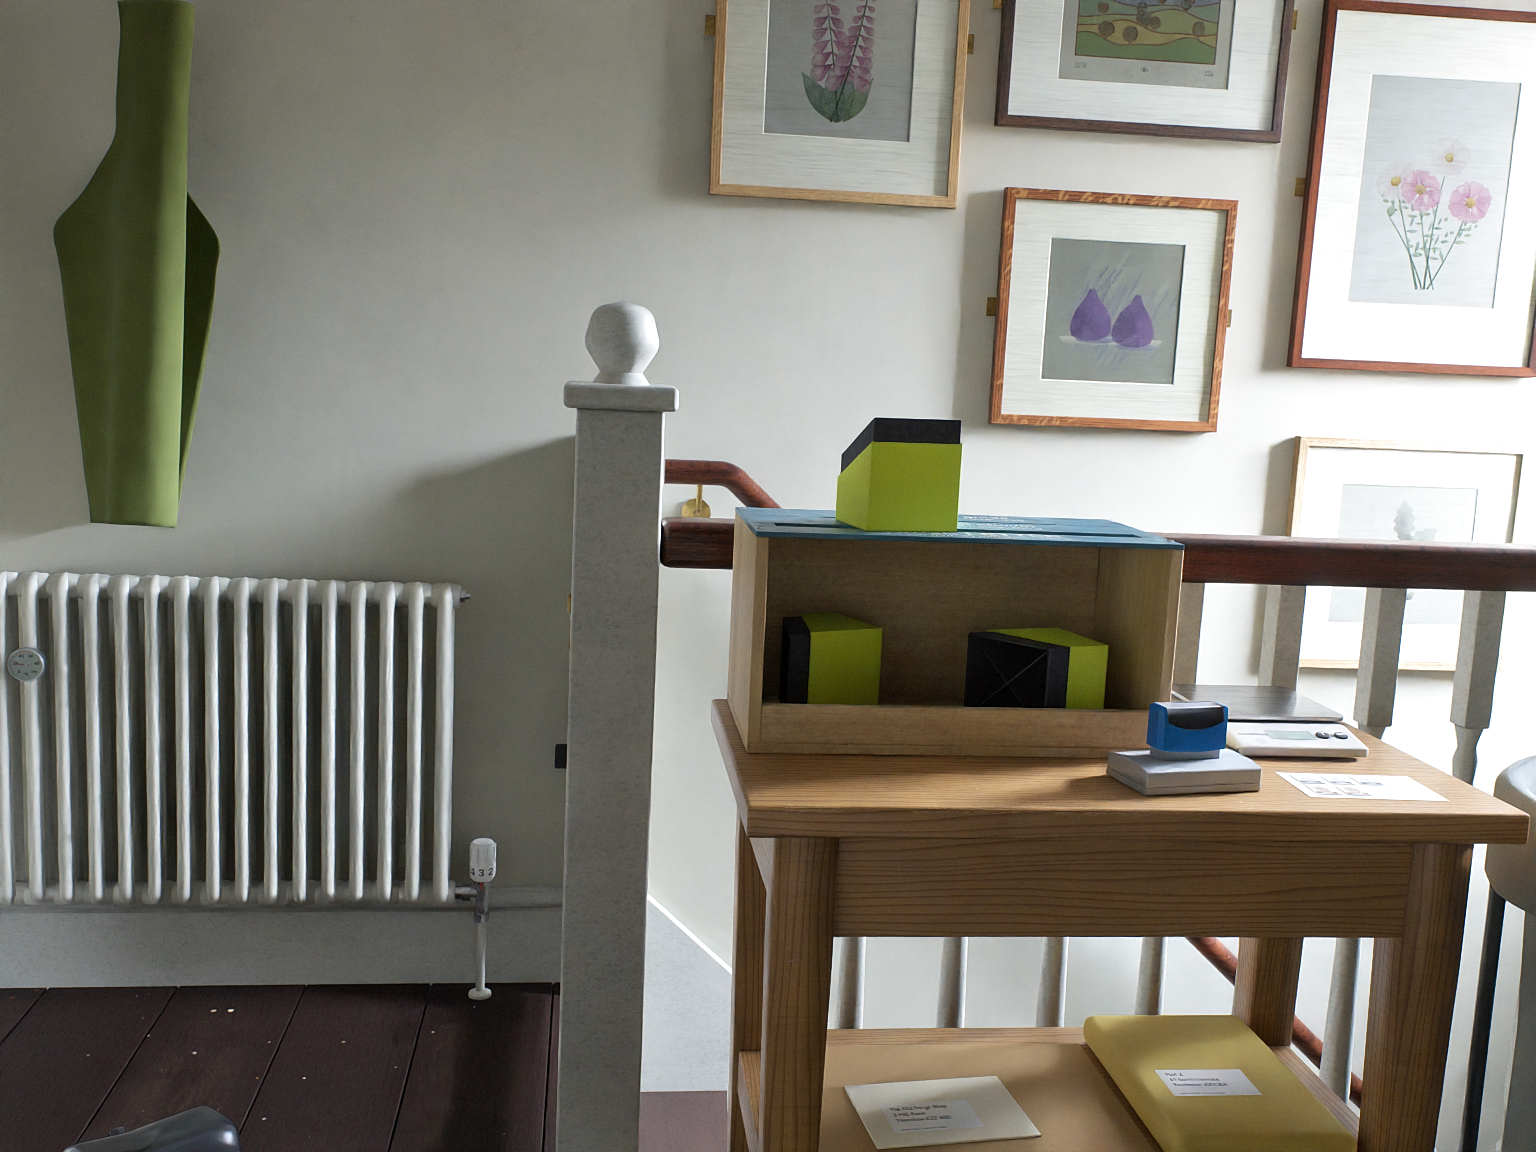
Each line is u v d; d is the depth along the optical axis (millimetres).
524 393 2466
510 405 2466
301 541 2461
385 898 2471
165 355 2258
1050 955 1670
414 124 2381
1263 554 1604
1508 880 1360
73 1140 2045
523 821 2577
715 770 2603
